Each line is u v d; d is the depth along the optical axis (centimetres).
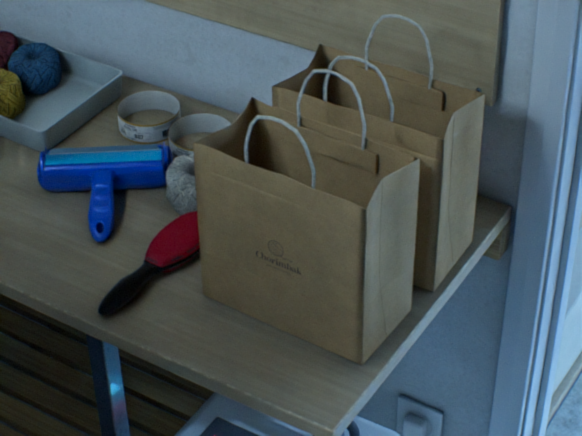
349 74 176.9
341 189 166.4
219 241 166.1
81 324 171.0
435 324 210.3
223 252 166.9
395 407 226.4
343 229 152.5
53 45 222.7
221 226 164.3
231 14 195.1
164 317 170.7
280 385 161.0
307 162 167.3
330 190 167.6
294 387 160.8
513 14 171.3
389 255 161.8
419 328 169.9
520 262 192.0
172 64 210.0
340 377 162.0
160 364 166.3
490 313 202.6
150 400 246.4
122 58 215.4
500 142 184.0
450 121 162.6
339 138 161.9
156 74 213.2
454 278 176.4
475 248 181.1
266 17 191.8
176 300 173.2
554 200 183.9
